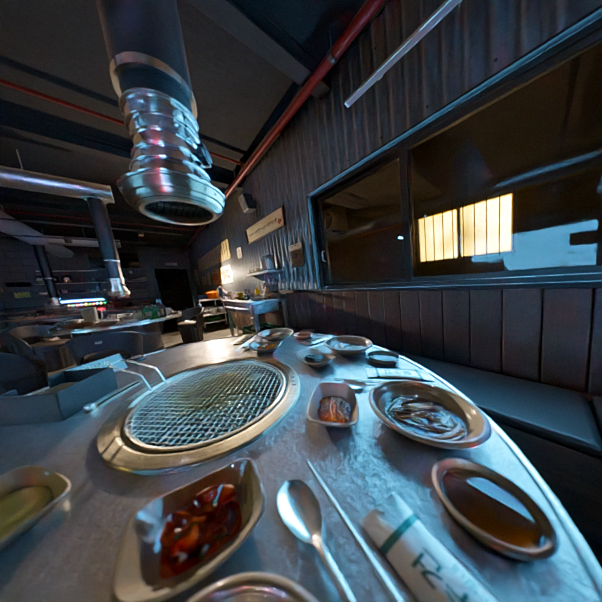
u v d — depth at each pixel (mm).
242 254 2870
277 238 2085
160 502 211
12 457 313
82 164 1943
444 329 1021
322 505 214
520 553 156
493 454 258
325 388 416
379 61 1037
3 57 1062
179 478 257
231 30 951
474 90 792
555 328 736
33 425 392
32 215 2981
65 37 1000
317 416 346
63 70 1142
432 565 159
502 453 259
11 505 225
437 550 167
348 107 1222
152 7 330
